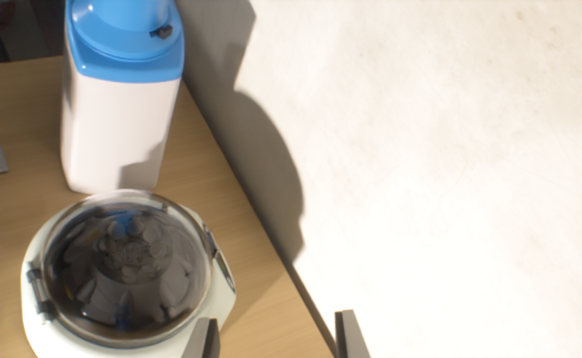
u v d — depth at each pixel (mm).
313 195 587
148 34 506
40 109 664
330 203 566
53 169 627
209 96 727
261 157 655
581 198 352
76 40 500
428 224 463
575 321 374
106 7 486
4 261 557
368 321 557
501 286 416
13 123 644
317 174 573
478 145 406
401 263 500
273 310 610
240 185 712
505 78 377
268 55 598
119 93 517
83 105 525
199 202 657
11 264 558
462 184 425
